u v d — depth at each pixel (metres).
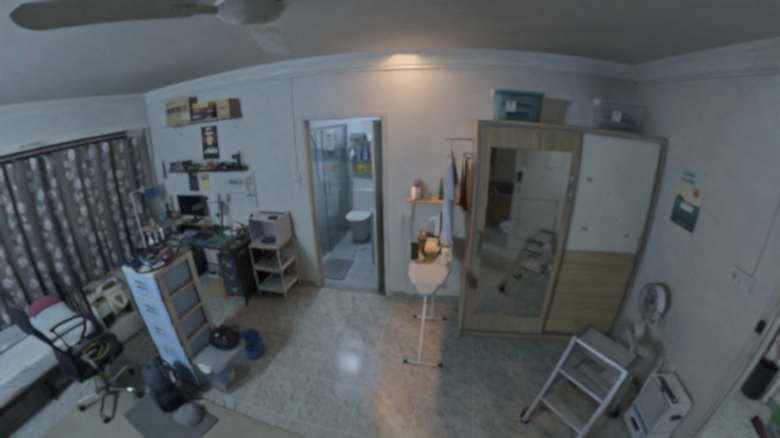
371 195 5.052
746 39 0.804
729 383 0.981
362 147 4.984
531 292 2.464
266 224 3.370
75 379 1.404
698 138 1.437
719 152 1.250
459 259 3.148
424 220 3.080
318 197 5.480
